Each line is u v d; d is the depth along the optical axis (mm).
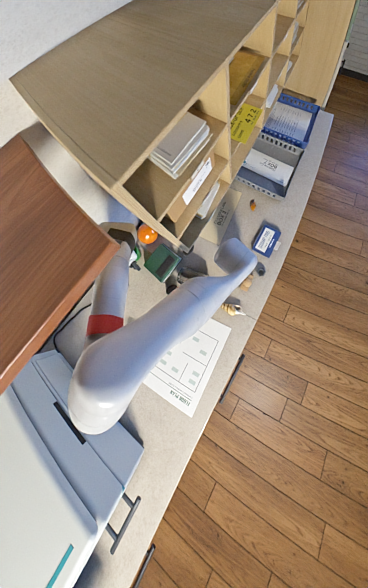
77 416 118
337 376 648
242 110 683
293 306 974
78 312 502
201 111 485
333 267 1135
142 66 353
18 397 210
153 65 355
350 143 1904
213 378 391
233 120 655
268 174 986
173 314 276
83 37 422
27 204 253
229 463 399
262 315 946
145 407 319
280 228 794
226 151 535
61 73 338
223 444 455
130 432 268
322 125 1195
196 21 458
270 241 742
